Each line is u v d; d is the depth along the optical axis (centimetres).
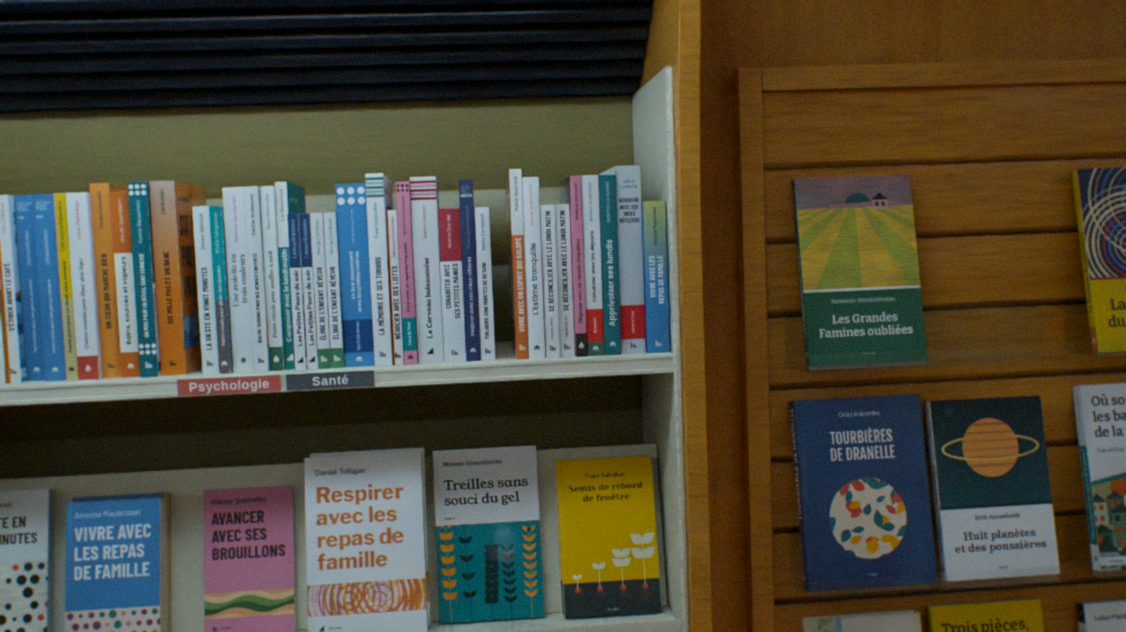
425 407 144.9
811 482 134.5
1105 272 136.2
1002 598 142.1
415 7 127.9
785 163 135.8
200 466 142.8
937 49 138.4
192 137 139.8
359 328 121.5
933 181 137.5
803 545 133.9
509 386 145.7
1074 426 141.4
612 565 131.0
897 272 134.0
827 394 138.1
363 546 126.7
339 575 126.0
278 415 143.2
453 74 136.9
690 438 121.5
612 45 135.7
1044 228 139.5
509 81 140.2
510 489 132.4
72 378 118.9
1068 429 141.3
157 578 124.1
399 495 127.9
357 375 119.6
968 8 138.4
